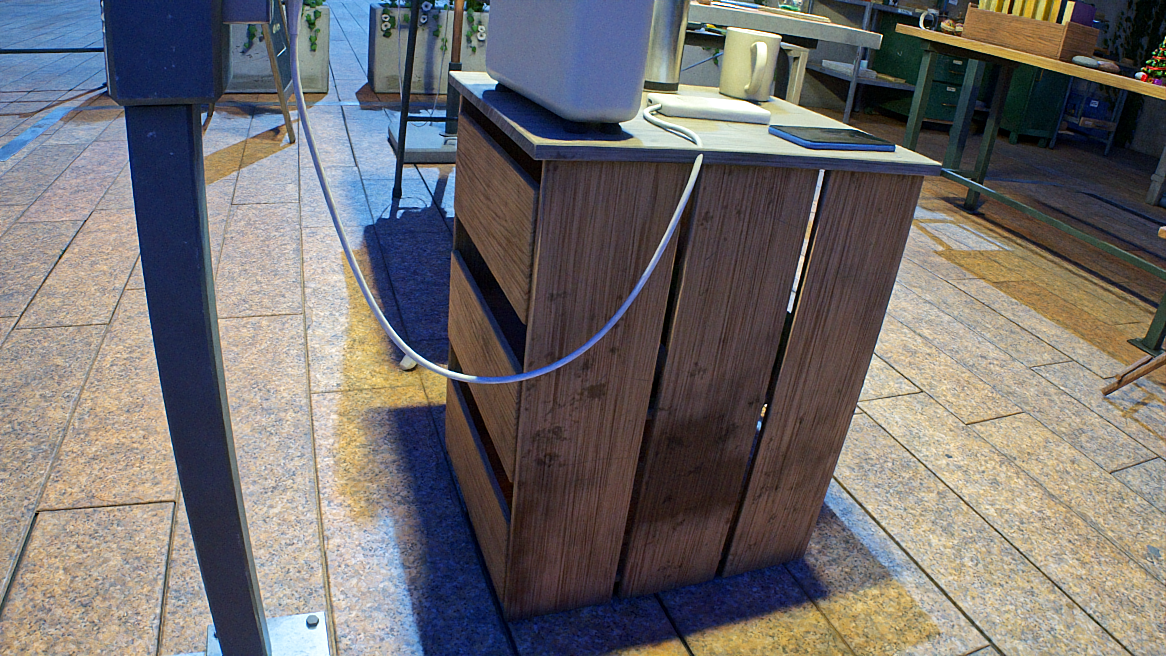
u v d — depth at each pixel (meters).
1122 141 7.070
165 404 0.600
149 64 0.463
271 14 0.514
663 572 0.985
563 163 0.671
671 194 0.724
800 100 5.514
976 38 2.509
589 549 0.913
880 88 5.500
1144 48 6.658
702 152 0.700
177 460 0.626
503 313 1.038
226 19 0.482
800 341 0.875
